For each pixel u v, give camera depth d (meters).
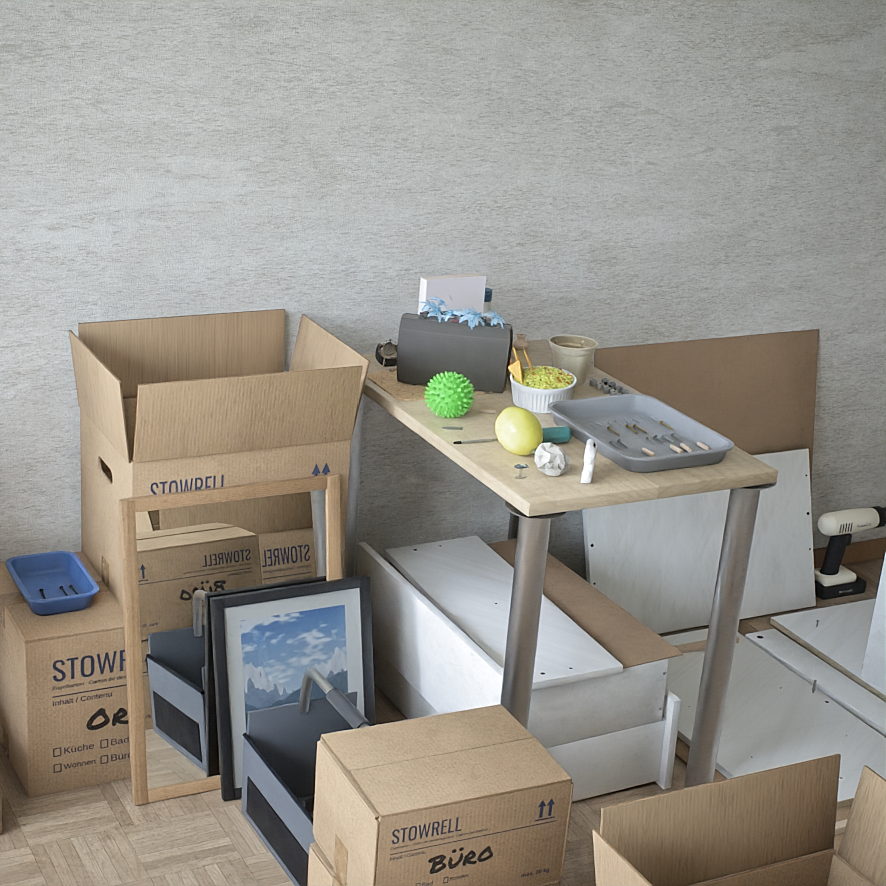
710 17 3.395
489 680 2.899
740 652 3.643
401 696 3.328
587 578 3.659
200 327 3.141
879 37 3.602
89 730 2.981
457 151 3.259
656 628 3.735
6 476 3.106
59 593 3.024
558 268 3.468
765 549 3.851
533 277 3.449
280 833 2.806
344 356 3.041
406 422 2.983
